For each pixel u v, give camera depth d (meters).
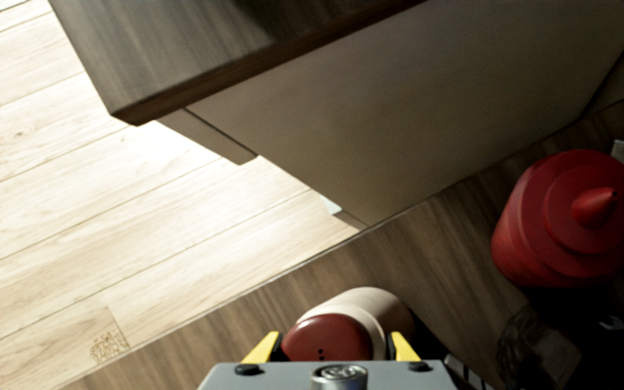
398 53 0.399
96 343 0.994
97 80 0.292
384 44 0.376
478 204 0.367
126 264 1.012
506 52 0.506
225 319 0.338
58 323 0.988
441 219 0.362
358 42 0.356
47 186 1.004
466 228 0.364
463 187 0.366
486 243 0.365
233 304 0.339
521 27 0.469
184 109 0.331
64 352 0.986
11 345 0.974
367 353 0.247
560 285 0.216
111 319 1.001
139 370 0.328
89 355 0.991
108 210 1.018
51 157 1.009
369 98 0.446
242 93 0.342
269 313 0.342
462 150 0.774
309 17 0.312
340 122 0.462
